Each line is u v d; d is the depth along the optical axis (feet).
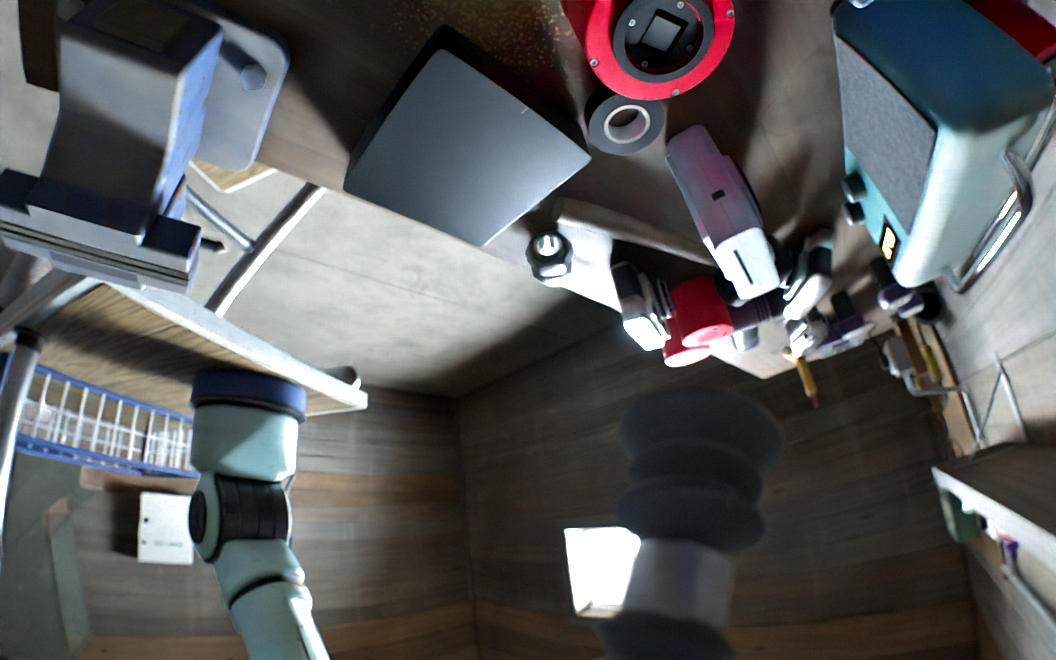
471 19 0.653
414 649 8.602
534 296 7.555
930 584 3.440
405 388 11.886
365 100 0.785
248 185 4.002
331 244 5.331
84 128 0.406
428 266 6.216
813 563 4.878
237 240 2.480
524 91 0.765
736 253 0.891
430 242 5.665
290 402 1.520
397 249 5.698
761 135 0.986
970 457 1.639
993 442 1.952
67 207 0.412
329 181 0.987
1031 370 1.206
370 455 10.419
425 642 8.906
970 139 0.389
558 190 1.159
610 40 0.507
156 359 1.184
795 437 5.718
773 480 5.802
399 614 8.854
